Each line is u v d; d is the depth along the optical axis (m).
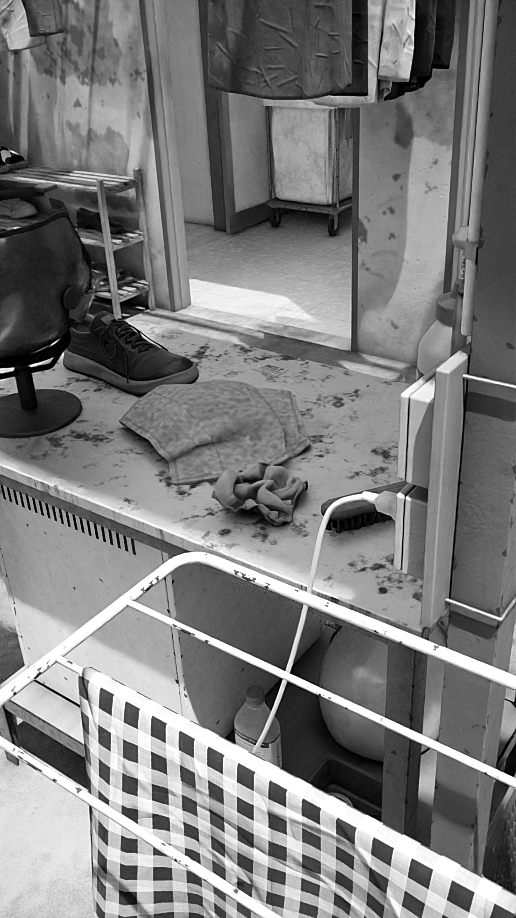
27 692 1.730
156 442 1.295
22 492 1.340
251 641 1.573
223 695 1.540
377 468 1.253
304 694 1.691
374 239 3.357
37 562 1.531
